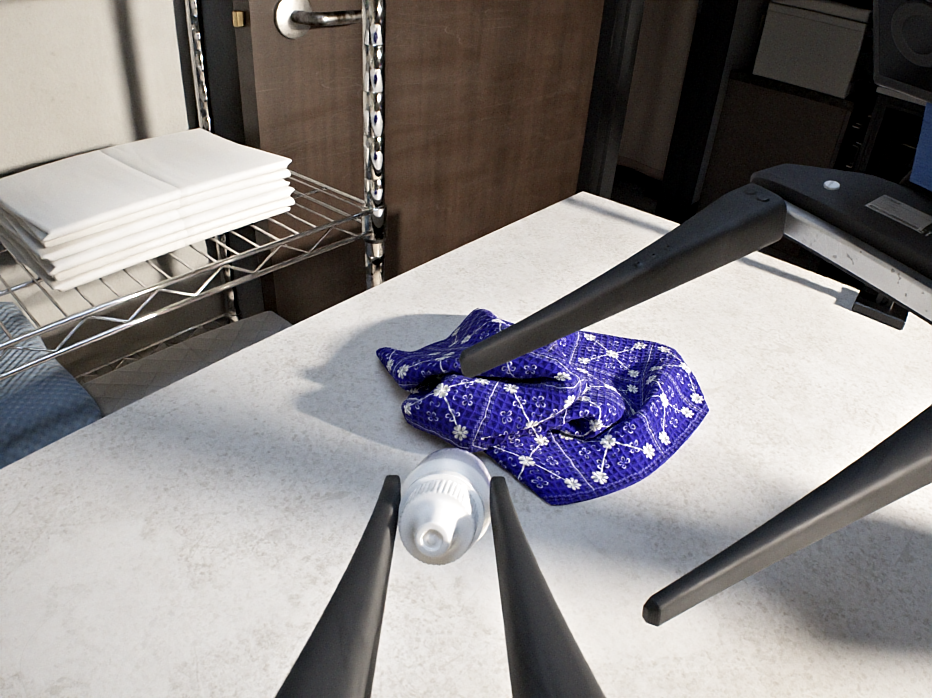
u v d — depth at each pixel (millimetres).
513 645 95
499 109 1283
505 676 312
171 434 446
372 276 792
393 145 1109
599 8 1389
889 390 539
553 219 815
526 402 432
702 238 202
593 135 1635
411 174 1176
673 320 619
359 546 119
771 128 2553
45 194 576
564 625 95
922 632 332
